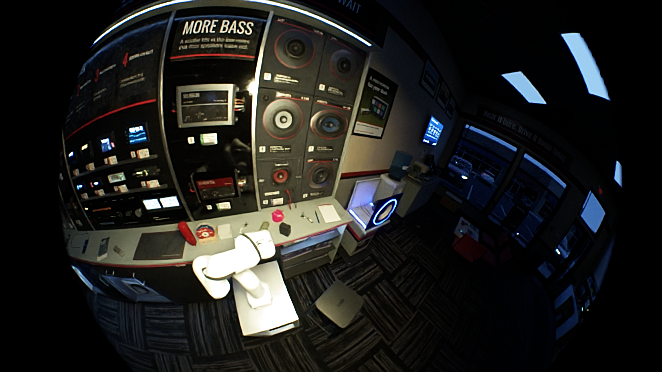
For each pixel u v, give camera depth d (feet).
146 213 1.290
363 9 1.488
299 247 3.511
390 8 2.504
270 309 1.670
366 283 4.727
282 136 2.619
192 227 2.072
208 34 0.873
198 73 1.157
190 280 1.691
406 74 4.555
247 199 2.860
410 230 8.110
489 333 1.849
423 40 3.870
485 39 2.490
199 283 1.882
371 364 2.007
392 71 4.157
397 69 4.207
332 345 2.531
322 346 2.458
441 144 10.966
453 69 6.191
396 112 5.454
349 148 5.112
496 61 3.272
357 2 1.353
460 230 6.589
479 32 2.363
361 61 2.543
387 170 7.512
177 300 1.554
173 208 1.745
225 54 1.252
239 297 1.638
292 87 2.199
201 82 1.269
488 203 9.115
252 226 2.754
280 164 2.810
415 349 2.333
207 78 1.298
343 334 2.900
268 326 1.400
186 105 1.208
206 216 2.380
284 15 1.309
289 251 3.318
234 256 1.062
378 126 5.295
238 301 1.570
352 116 3.255
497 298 3.389
